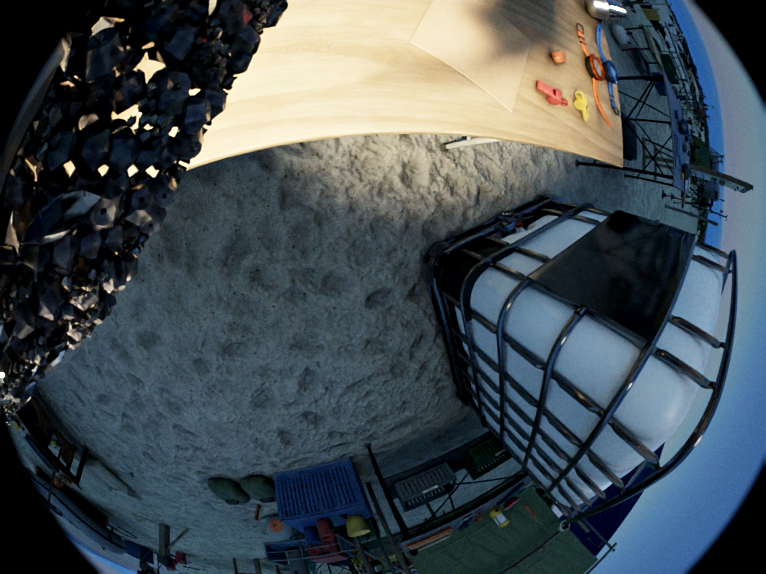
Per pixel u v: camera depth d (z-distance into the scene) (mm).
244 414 1107
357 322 1160
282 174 818
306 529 1117
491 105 256
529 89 263
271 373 1086
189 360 899
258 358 1035
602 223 806
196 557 1792
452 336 1262
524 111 274
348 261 1039
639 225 689
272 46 152
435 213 1105
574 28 236
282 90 177
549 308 624
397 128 232
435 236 1148
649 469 1956
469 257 1007
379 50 190
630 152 1289
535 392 709
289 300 1001
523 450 939
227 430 1101
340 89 197
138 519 1008
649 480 231
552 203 1206
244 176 765
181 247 749
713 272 366
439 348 1423
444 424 1789
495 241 1014
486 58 225
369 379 1316
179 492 1120
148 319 760
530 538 1096
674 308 389
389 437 1598
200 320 871
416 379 1452
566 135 317
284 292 982
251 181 782
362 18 166
